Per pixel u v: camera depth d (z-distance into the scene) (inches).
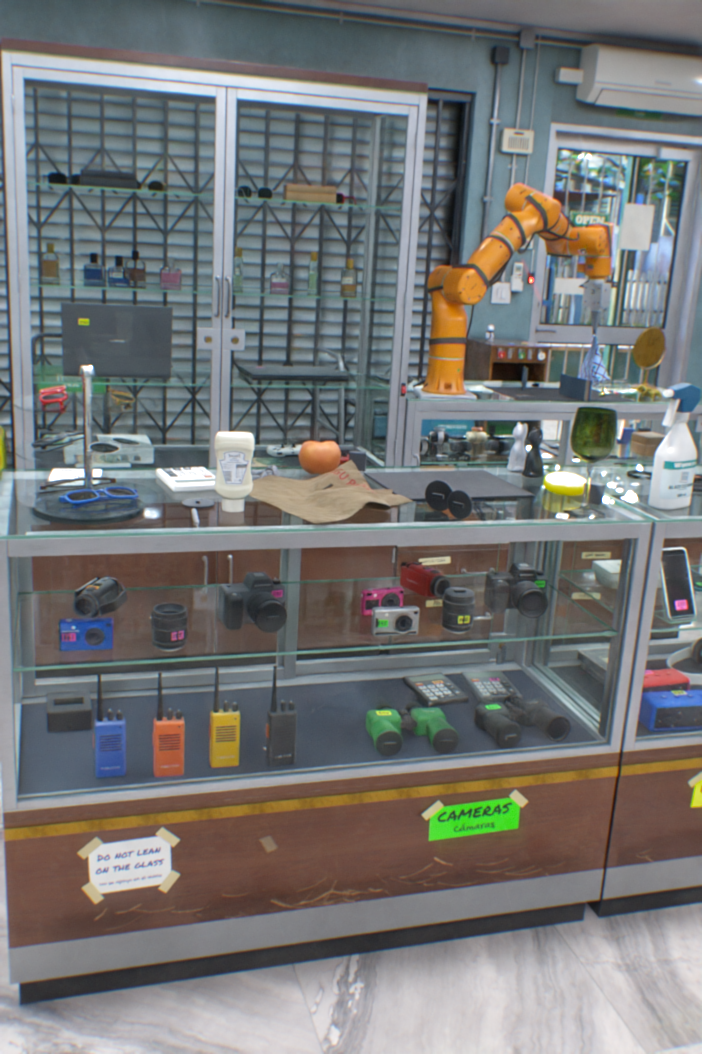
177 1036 75.42
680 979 84.50
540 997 81.53
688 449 83.05
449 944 87.09
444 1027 77.81
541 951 86.89
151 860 76.08
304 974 82.53
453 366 138.36
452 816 82.72
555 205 136.12
